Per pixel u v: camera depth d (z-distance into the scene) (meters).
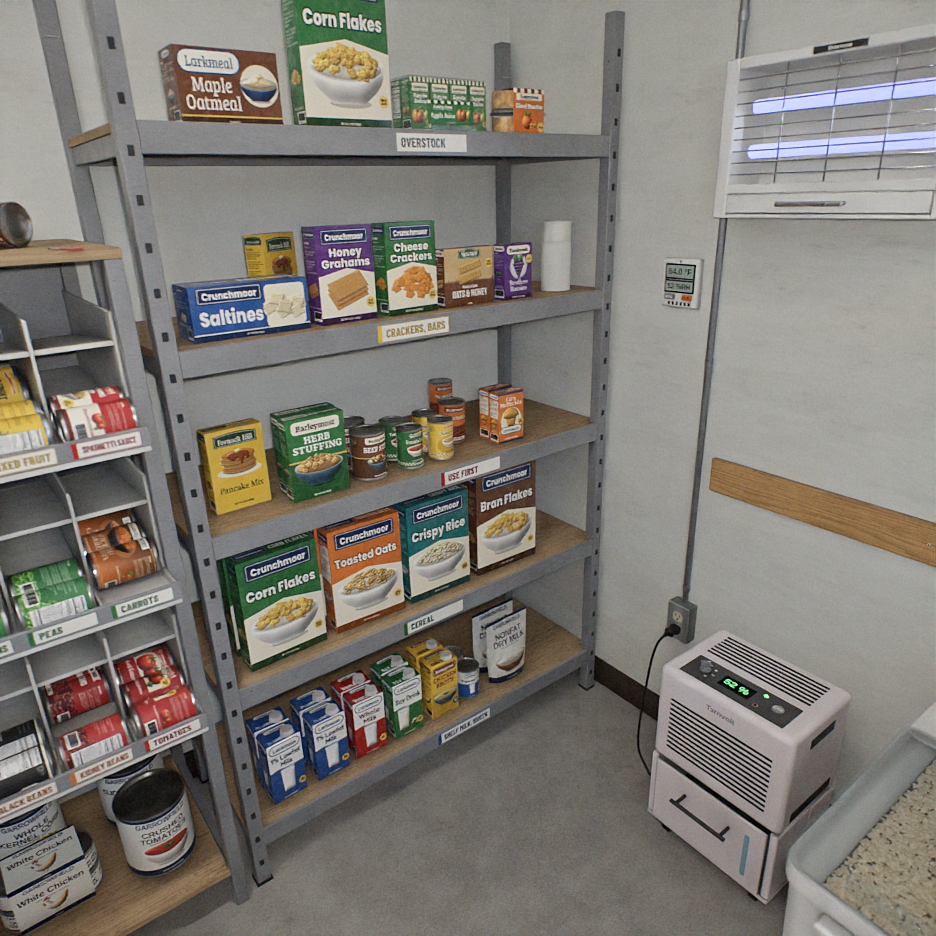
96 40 1.090
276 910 1.685
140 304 1.640
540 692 2.391
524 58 2.017
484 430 1.949
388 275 1.556
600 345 1.966
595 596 2.276
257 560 1.554
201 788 2.042
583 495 2.266
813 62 1.354
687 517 1.952
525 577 2.042
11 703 1.458
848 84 1.366
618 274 1.937
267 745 1.721
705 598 1.971
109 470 1.557
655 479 2.010
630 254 1.889
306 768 1.890
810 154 1.405
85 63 1.452
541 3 1.921
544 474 2.395
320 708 1.841
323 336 1.446
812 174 1.459
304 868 1.789
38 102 1.422
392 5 1.807
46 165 1.459
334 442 1.589
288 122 1.730
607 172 1.804
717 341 1.744
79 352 1.527
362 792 2.012
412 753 1.956
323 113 1.383
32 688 1.295
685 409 1.869
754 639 1.873
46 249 1.154
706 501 1.888
